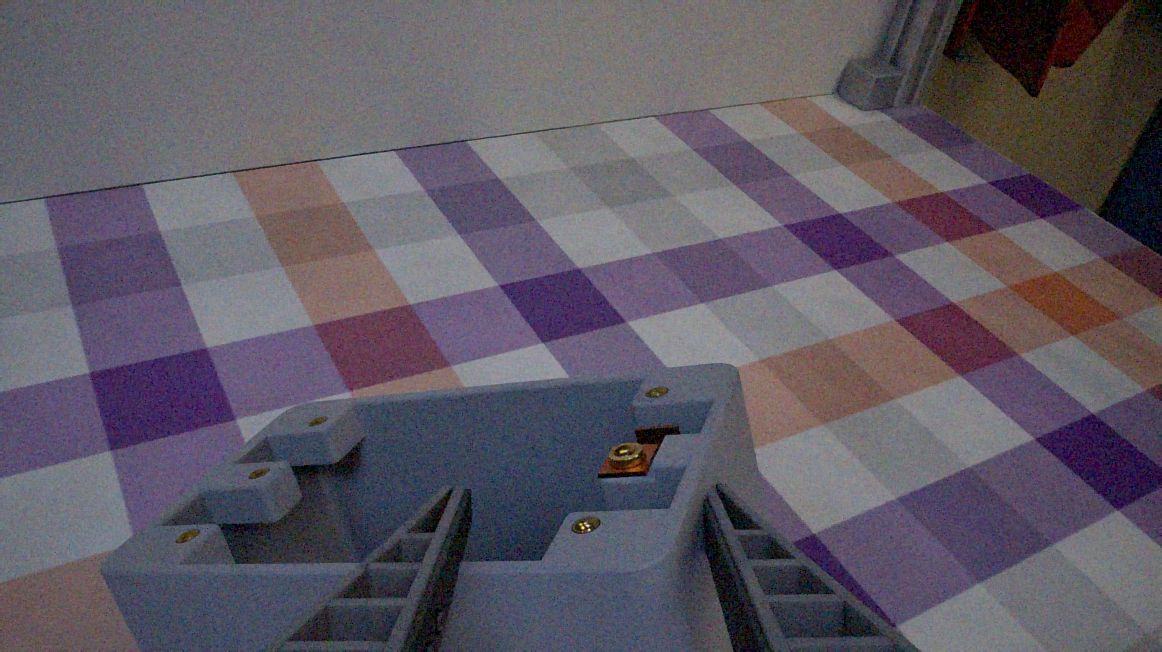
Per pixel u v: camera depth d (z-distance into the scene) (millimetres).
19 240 413
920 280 497
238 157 477
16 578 287
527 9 509
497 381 388
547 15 518
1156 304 515
